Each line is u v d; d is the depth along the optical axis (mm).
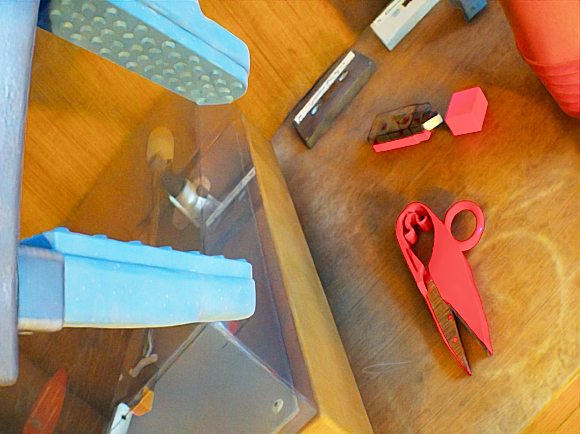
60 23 94
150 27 100
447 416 249
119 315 84
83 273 78
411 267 312
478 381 247
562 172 272
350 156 459
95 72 545
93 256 82
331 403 231
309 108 557
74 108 555
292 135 575
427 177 364
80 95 551
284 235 351
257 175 403
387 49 518
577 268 235
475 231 291
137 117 576
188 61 114
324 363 257
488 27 404
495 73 366
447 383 260
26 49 65
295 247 356
